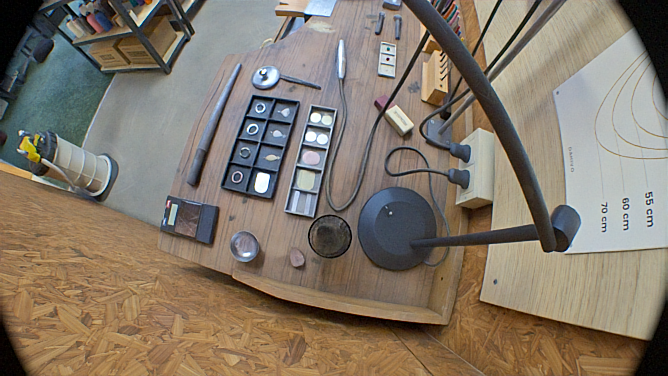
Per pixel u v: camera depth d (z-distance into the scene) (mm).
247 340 272
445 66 500
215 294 429
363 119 529
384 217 466
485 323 291
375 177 506
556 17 180
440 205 501
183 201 461
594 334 119
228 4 1731
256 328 322
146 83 1558
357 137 521
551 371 149
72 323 133
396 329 467
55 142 859
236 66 537
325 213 490
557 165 202
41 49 1523
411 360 300
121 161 1435
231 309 373
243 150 505
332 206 485
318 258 475
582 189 161
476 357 279
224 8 1719
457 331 355
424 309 437
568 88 179
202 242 471
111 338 150
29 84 1587
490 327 277
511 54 247
